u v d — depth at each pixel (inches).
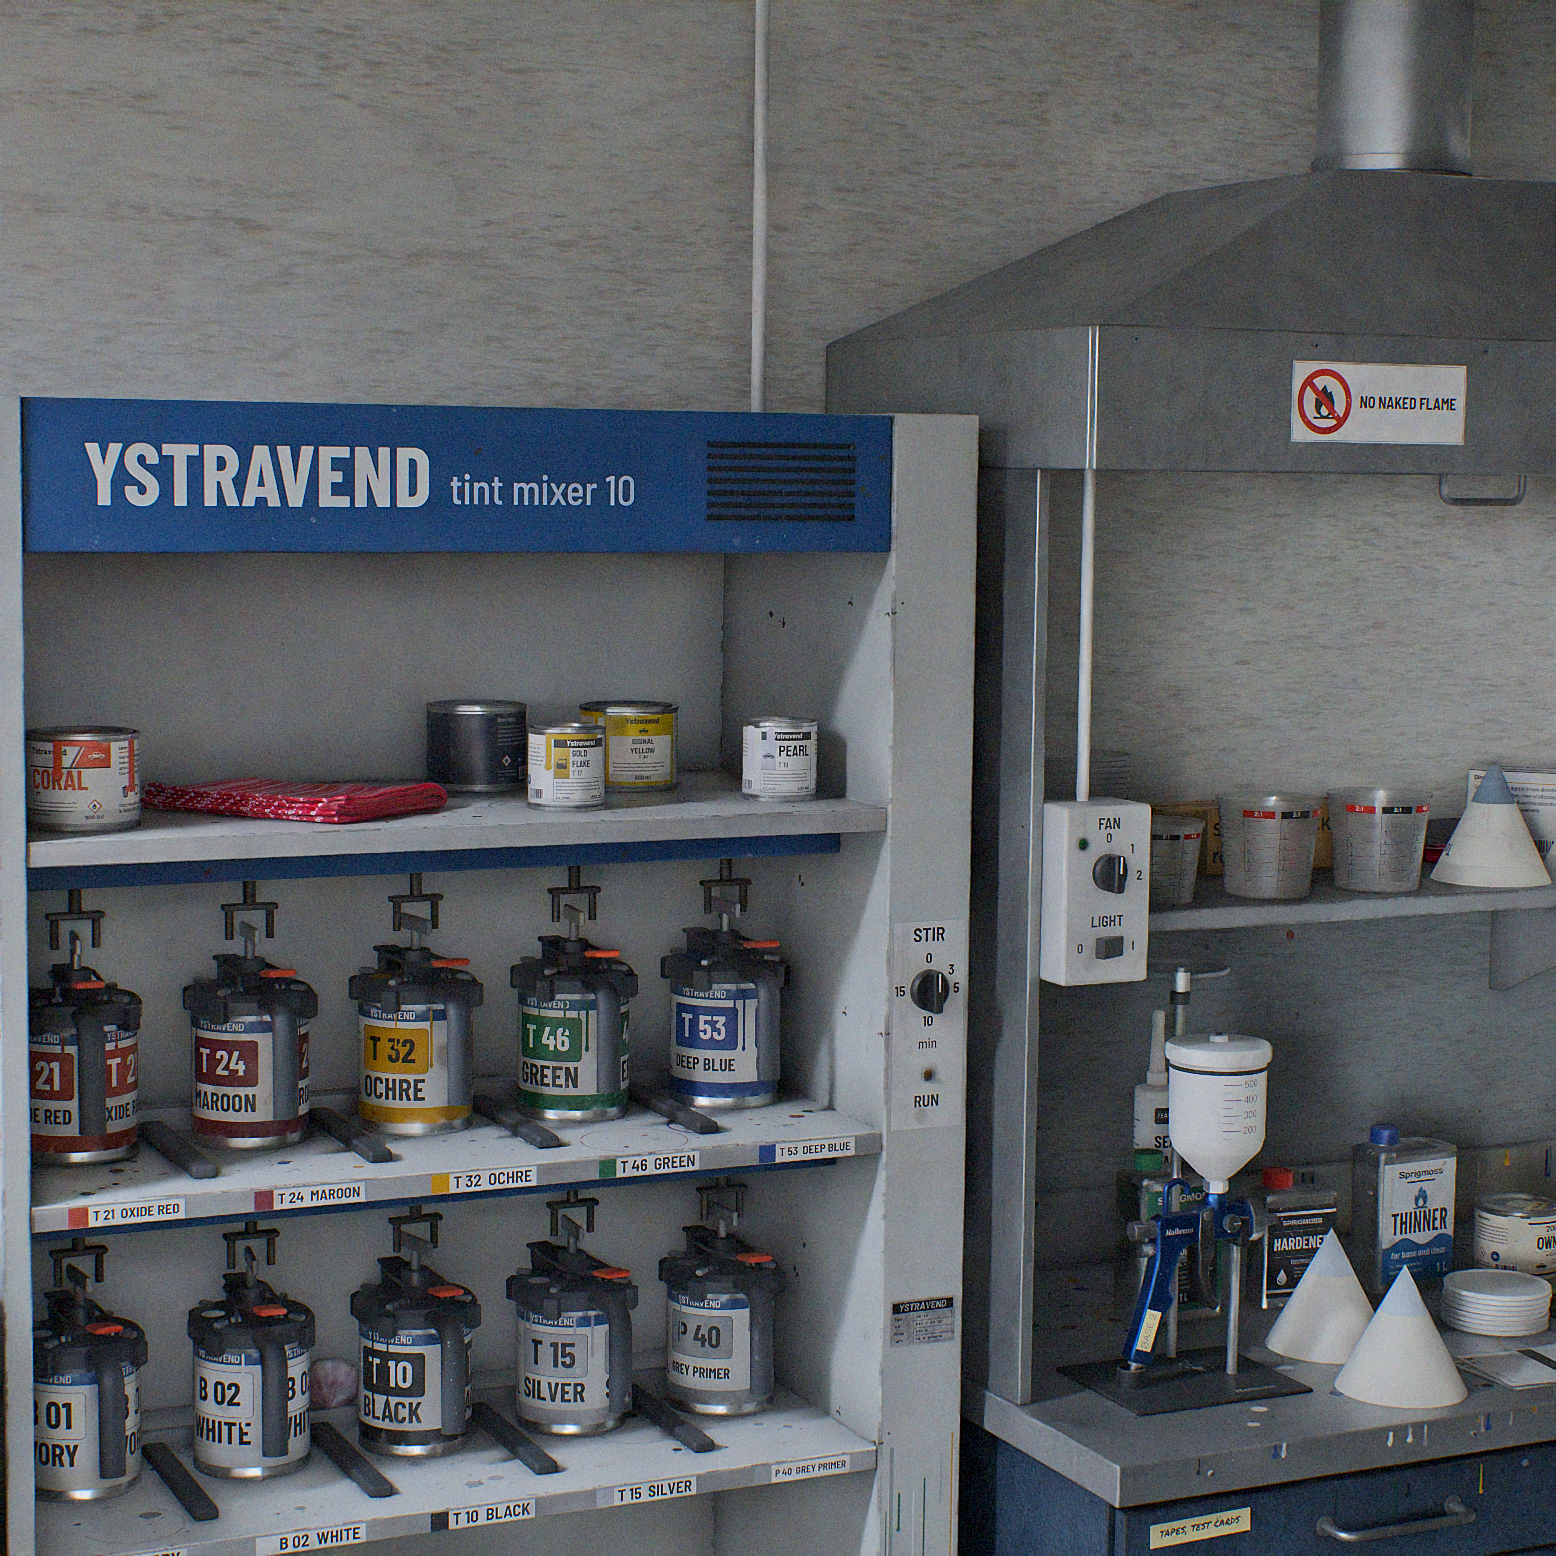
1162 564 135.12
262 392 117.03
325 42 116.78
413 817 107.25
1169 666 135.79
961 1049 114.40
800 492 109.47
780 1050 121.43
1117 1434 111.49
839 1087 116.66
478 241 120.16
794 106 125.41
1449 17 122.34
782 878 120.76
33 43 112.12
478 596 120.56
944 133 128.48
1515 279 117.21
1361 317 112.55
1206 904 121.44
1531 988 146.29
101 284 114.01
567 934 123.57
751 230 125.12
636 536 106.98
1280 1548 112.34
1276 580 137.79
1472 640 142.82
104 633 114.36
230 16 115.13
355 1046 120.15
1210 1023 138.55
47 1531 104.44
